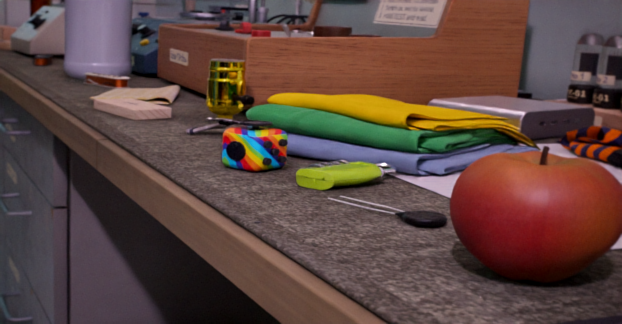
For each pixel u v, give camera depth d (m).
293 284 0.383
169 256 1.247
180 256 1.254
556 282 0.377
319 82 0.894
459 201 0.367
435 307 0.339
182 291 1.269
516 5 0.950
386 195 0.537
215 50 0.952
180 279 1.263
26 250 1.426
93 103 0.930
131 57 1.283
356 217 0.478
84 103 0.927
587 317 0.335
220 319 1.305
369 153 0.607
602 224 0.347
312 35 1.122
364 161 0.608
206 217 0.483
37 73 1.246
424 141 0.606
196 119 0.839
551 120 0.801
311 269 0.386
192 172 0.583
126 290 1.236
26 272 1.439
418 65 0.928
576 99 0.938
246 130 0.591
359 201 0.517
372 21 1.091
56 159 1.162
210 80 0.815
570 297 0.358
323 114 0.641
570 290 0.367
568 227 0.342
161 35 1.169
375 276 0.375
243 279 0.437
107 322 1.237
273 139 0.590
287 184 0.557
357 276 0.374
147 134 0.736
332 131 0.627
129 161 0.633
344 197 0.515
